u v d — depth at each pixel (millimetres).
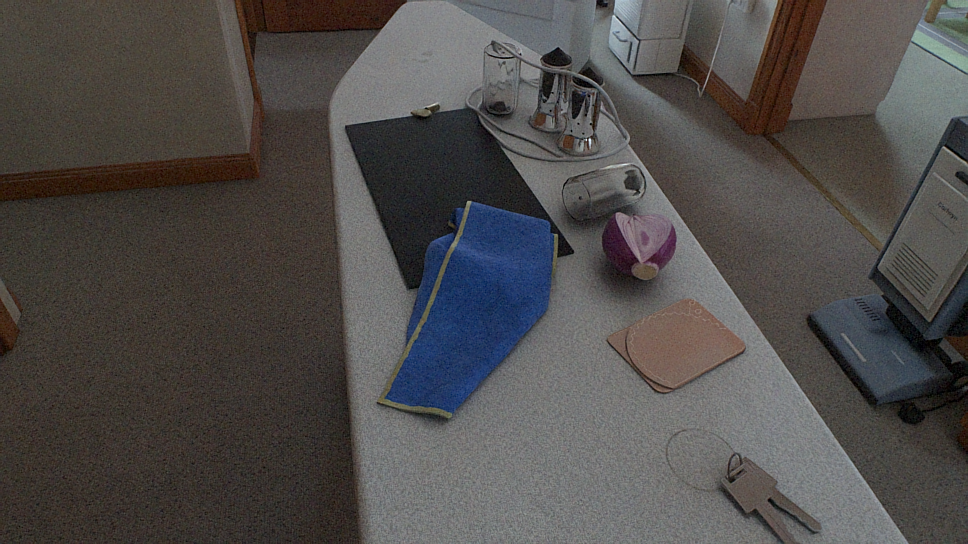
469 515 469
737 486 486
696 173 2437
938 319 1530
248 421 1550
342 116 885
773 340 1818
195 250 1998
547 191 774
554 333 605
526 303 607
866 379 1671
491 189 765
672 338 600
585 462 505
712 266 687
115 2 1858
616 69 3076
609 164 824
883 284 1695
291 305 1841
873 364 1682
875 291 1988
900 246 1605
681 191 2344
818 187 2398
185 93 2068
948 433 1605
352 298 628
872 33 2590
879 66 2701
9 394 1574
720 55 2828
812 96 2725
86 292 1844
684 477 499
